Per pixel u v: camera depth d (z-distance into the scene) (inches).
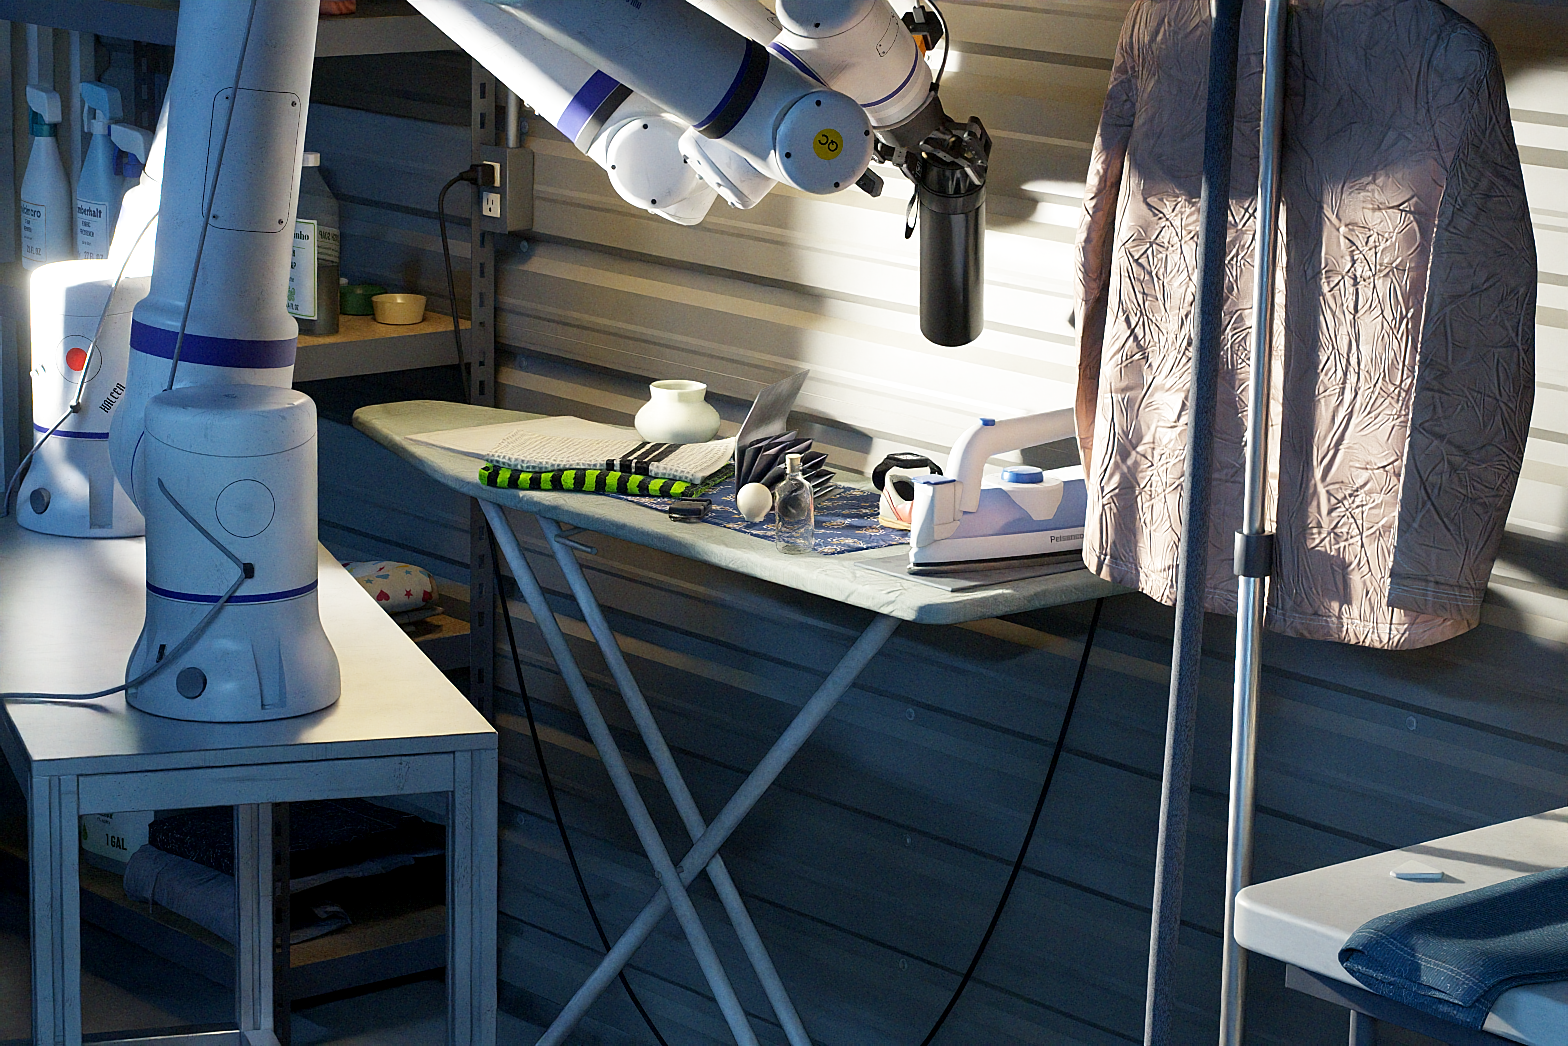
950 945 185.36
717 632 195.89
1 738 150.01
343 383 218.15
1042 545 163.50
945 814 184.55
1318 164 146.23
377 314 205.38
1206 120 145.22
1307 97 146.30
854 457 187.24
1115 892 176.44
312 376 199.20
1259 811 170.14
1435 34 141.72
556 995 209.75
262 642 146.68
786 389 175.69
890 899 188.20
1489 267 141.16
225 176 150.38
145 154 211.37
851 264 185.02
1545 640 156.30
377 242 214.20
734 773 197.39
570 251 202.55
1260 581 150.21
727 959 198.26
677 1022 202.05
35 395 177.37
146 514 147.52
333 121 216.03
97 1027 209.27
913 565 161.52
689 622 197.48
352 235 215.93
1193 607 146.52
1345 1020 166.96
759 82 150.54
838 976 191.88
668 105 150.77
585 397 202.17
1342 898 136.31
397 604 204.72
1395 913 130.93
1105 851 176.50
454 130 208.37
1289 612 149.82
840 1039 192.32
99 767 141.53
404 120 211.83
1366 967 129.76
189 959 209.29
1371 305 145.25
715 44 149.92
